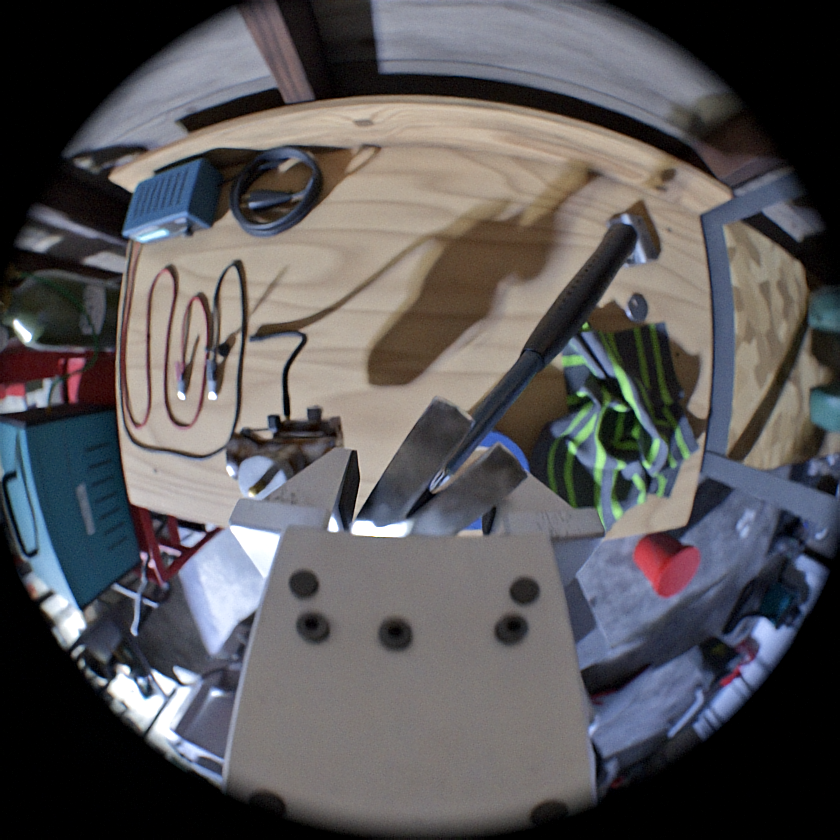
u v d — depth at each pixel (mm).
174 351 376
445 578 61
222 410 386
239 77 248
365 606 55
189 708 707
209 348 338
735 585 1437
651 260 360
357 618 53
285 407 301
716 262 364
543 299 378
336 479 109
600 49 191
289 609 53
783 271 333
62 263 617
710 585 1415
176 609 1365
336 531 70
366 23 196
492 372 387
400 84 320
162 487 397
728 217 307
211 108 295
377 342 381
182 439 390
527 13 164
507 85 306
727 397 369
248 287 371
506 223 368
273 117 261
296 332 366
